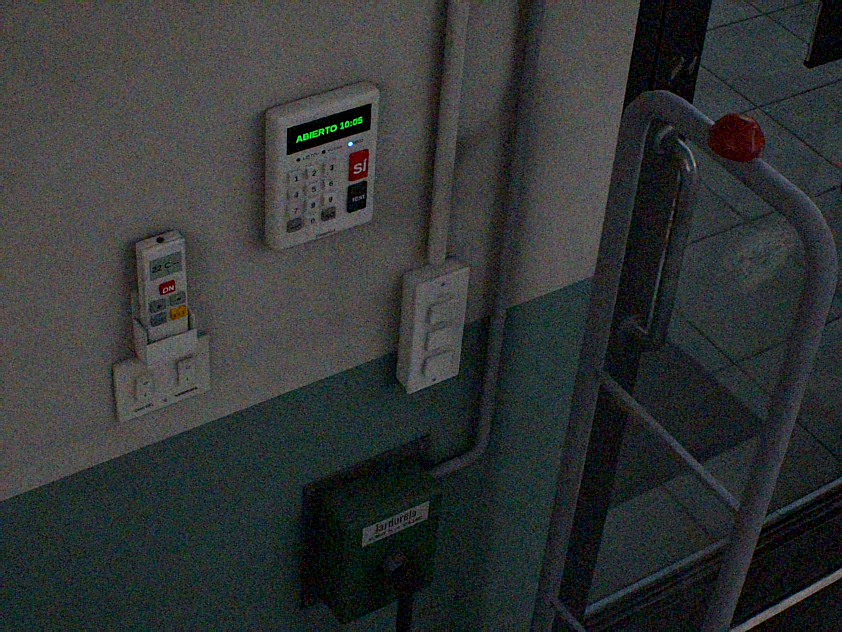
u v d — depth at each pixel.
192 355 1.759
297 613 2.195
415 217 1.838
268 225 1.696
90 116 1.494
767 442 1.738
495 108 1.801
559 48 1.799
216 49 1.530
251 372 1.842
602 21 1.811
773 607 3.129
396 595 2.163
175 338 1.690
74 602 1.914
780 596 3.117
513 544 2.403
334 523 2.030
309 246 1.770
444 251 1.867
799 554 3.043
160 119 1.544
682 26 1.901
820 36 2.081
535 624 2.363
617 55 1.861
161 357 1.695
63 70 1.445
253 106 1.601
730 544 1.862
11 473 1.721
